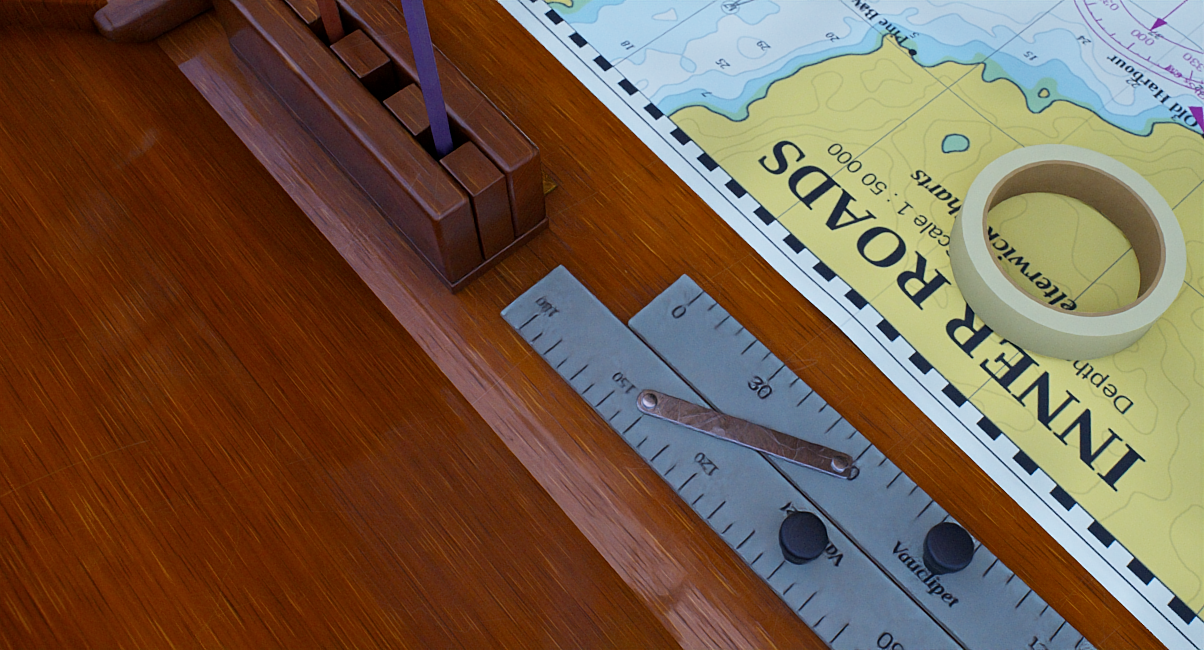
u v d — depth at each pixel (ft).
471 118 1.525
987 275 1.567
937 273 1.657
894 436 1.529
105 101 1.627
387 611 1.188
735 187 1.727
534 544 1.380
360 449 1.352
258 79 1.788
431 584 1.247
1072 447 1.532
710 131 1.780
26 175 1.419
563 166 1.733
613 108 1.795
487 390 1.537
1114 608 1.423
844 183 1.740
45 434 1.138
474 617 1.243
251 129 1.742
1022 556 1.452
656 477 1.484
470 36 1.859
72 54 1.675
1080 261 1.687
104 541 1.080
